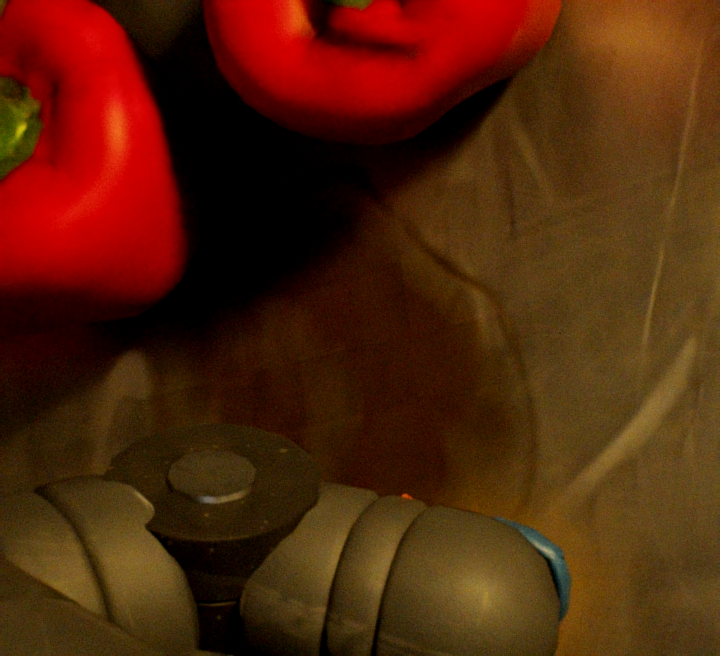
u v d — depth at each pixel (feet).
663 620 1.465
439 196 1.599
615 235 1.526
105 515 0.597
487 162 1.584
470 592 0.588
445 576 0.590
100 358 1.725
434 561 0.593
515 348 1.550
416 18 1.406
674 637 1.459
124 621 0.585
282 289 1.650
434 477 1.563
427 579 0.590
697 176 1.503
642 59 1.537
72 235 1.500
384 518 0.609
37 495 0.612
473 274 1.576
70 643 0.412
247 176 1.684
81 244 1.504
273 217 1.666
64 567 0.582
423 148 1.612
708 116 1.506
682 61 1.521
